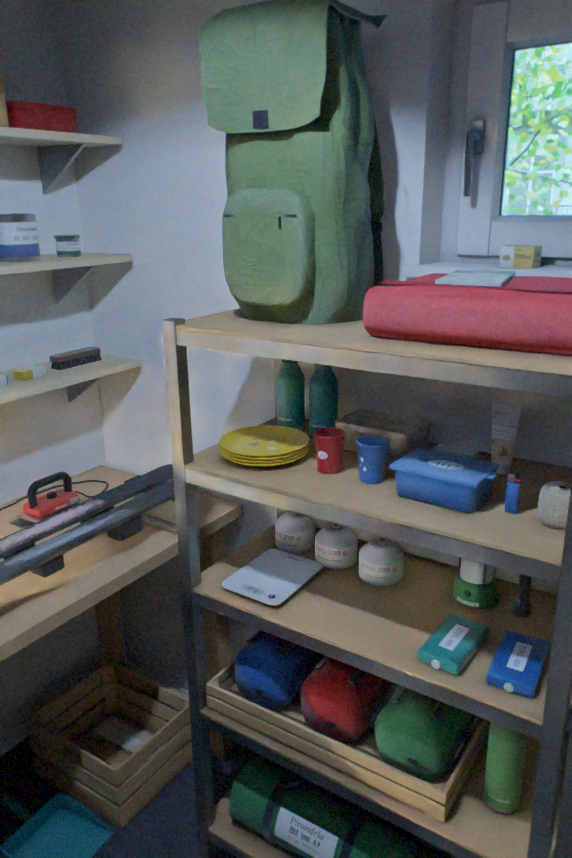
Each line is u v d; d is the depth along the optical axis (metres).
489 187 1.578
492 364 1.118
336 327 1.430
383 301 1.271
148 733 2.428
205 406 2.114
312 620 1.549
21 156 1.991
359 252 1.460
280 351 1.344
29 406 2.151
